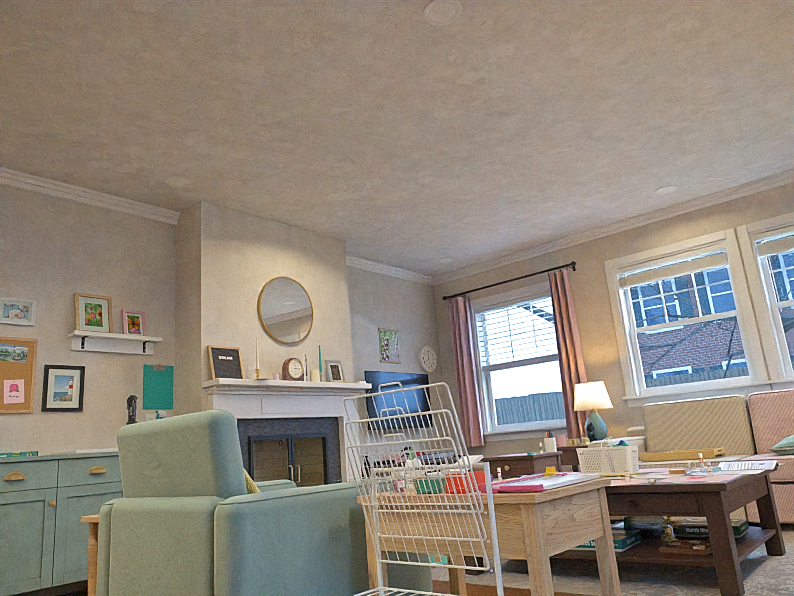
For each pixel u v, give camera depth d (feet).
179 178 13.689
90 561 7.962
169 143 12.195
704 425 15.318
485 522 5.057
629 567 10.174
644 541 10.034
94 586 7.886
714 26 9.939
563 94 11.572
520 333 20.942
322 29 9.271
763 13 9.716
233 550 5.144
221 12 8.753
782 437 14.153
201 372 13.954
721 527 8.134
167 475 6.079
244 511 5.260
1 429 11.767
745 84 11.732
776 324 16.153
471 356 21.787
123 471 6.676
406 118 11.974
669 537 10.213
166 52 9.506
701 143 14.058
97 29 8.892
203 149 12.534
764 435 14.403
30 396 12.219
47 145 11.907
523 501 4.781
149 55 9.543
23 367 12.247
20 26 8.711
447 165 14.138
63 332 13.009
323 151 13.017
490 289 21.905
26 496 10.541
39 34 8.899
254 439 14.504
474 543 5.099
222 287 14.887
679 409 15.816
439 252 20.503
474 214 17.325
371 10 8.953
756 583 8.554
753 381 16.332
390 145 12.991
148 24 8.874
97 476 11.482
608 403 17.312
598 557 5.617
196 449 5.747
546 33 9.778
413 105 11.537
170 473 6.045
